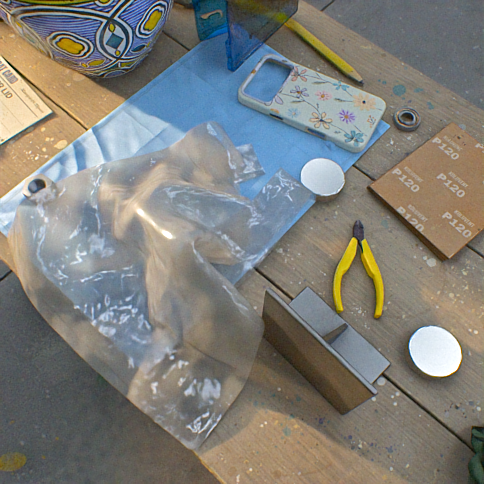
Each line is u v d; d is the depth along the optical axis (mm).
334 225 551
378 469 449
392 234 547
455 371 485
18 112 613
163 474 1268
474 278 525
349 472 448
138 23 529
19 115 611
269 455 454
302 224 552
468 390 478
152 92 627
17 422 1320
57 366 1381
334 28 676
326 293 518
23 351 1398
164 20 574
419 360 475
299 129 601
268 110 602
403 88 633
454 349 480
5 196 565
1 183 573
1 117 610
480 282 523
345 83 636
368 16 1938
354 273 528
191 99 622
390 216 556
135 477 1265
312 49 660
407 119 612
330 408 470
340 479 445
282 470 448
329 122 592
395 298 516
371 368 481
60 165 581
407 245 541
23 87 629
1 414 1328
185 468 1274
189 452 1289
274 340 472
